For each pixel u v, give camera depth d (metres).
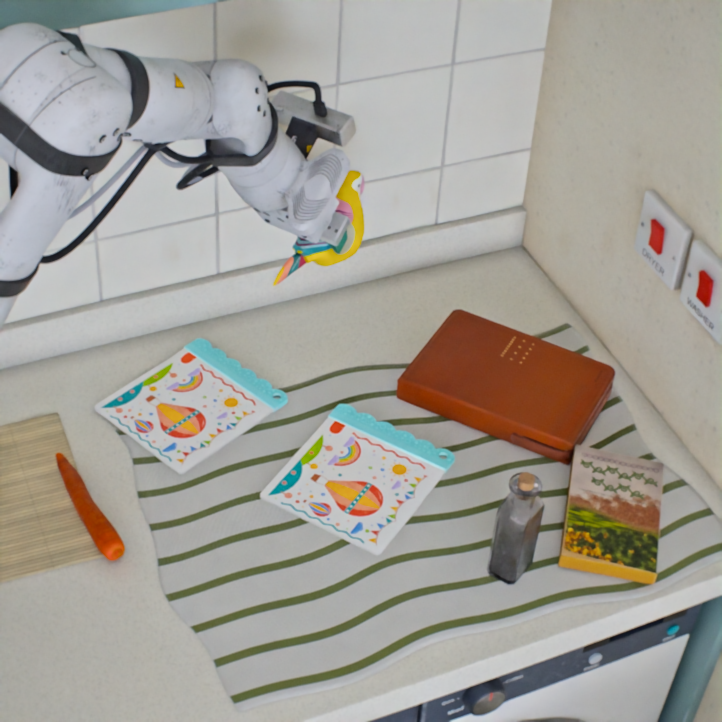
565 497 1.610
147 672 1.400
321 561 1.521
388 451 1.643
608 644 1.634
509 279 1.902
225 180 1.694
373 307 1.843
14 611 1.446
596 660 1.639
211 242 1.748
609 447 1.673
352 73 1.669
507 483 1.621
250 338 1.785
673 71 1.518
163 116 1.099
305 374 1.741
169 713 1.366
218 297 1.789
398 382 1.690
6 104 0.913
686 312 1.615
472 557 1.537
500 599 1.494
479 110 1.788
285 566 1.513
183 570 1.500
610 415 1.714
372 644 1.442
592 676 1.679
